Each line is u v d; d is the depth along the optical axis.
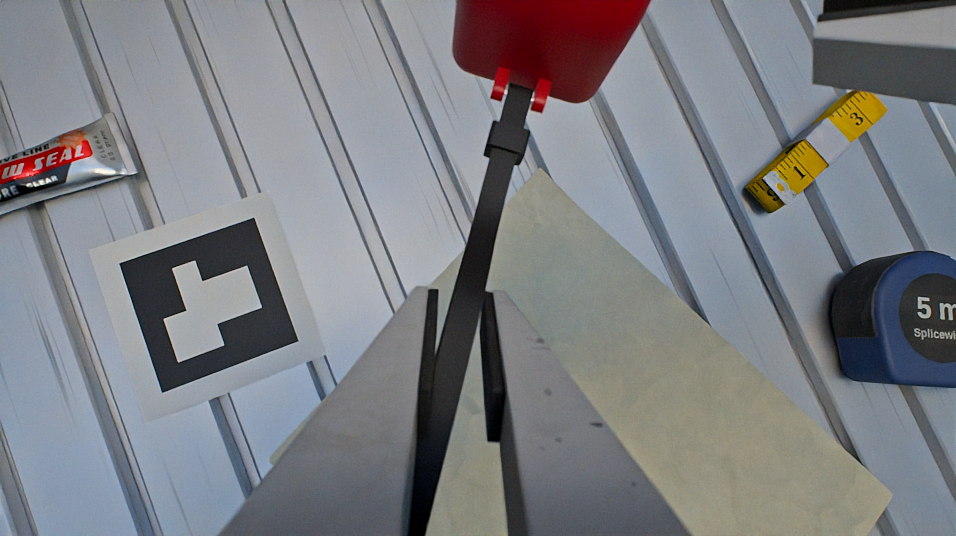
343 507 0.055
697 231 0.327
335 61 0.316
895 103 0.355
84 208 0.289
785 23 0.354
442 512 0.287
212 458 0.279
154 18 0.307
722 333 0.319
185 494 0.275
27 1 0.300
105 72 0.312
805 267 0.331
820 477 0.313
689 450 0.307
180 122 0.301
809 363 0.329
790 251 0.332
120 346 0.281
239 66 0.309
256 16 0.314
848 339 0.312
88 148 0.278
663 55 0.346
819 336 0.326
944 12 0.067
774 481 0.310
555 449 0.066
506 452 0.074
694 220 0.327
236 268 0.293
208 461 0.278
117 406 0.277
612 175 0.325
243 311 0.290
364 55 0.318
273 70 0.311
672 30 0.344
